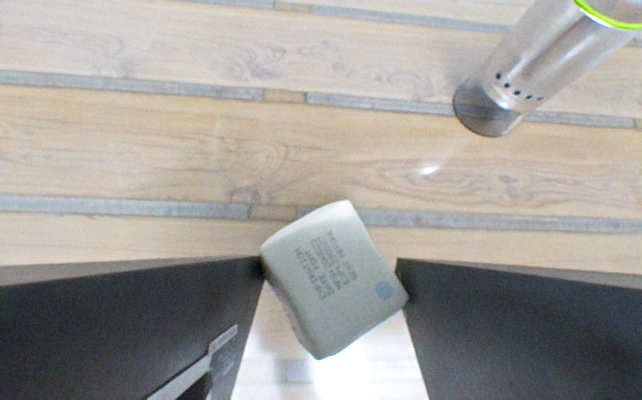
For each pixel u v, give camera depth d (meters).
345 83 0.227
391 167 0.209
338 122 0.216
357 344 0.171
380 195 0.201
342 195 0.199
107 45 0.216
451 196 0.207
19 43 0.210
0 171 0.181
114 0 0.230
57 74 0.205
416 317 0.078
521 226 0.205
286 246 0.084
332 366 0.166
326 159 0.206
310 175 0.201
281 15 0.242
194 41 0.225
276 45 0.232
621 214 0.216
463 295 0.052
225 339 0.062
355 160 0.208
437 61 0.243
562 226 0.208
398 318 0.178
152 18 0.228
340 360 0.168
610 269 0.201
